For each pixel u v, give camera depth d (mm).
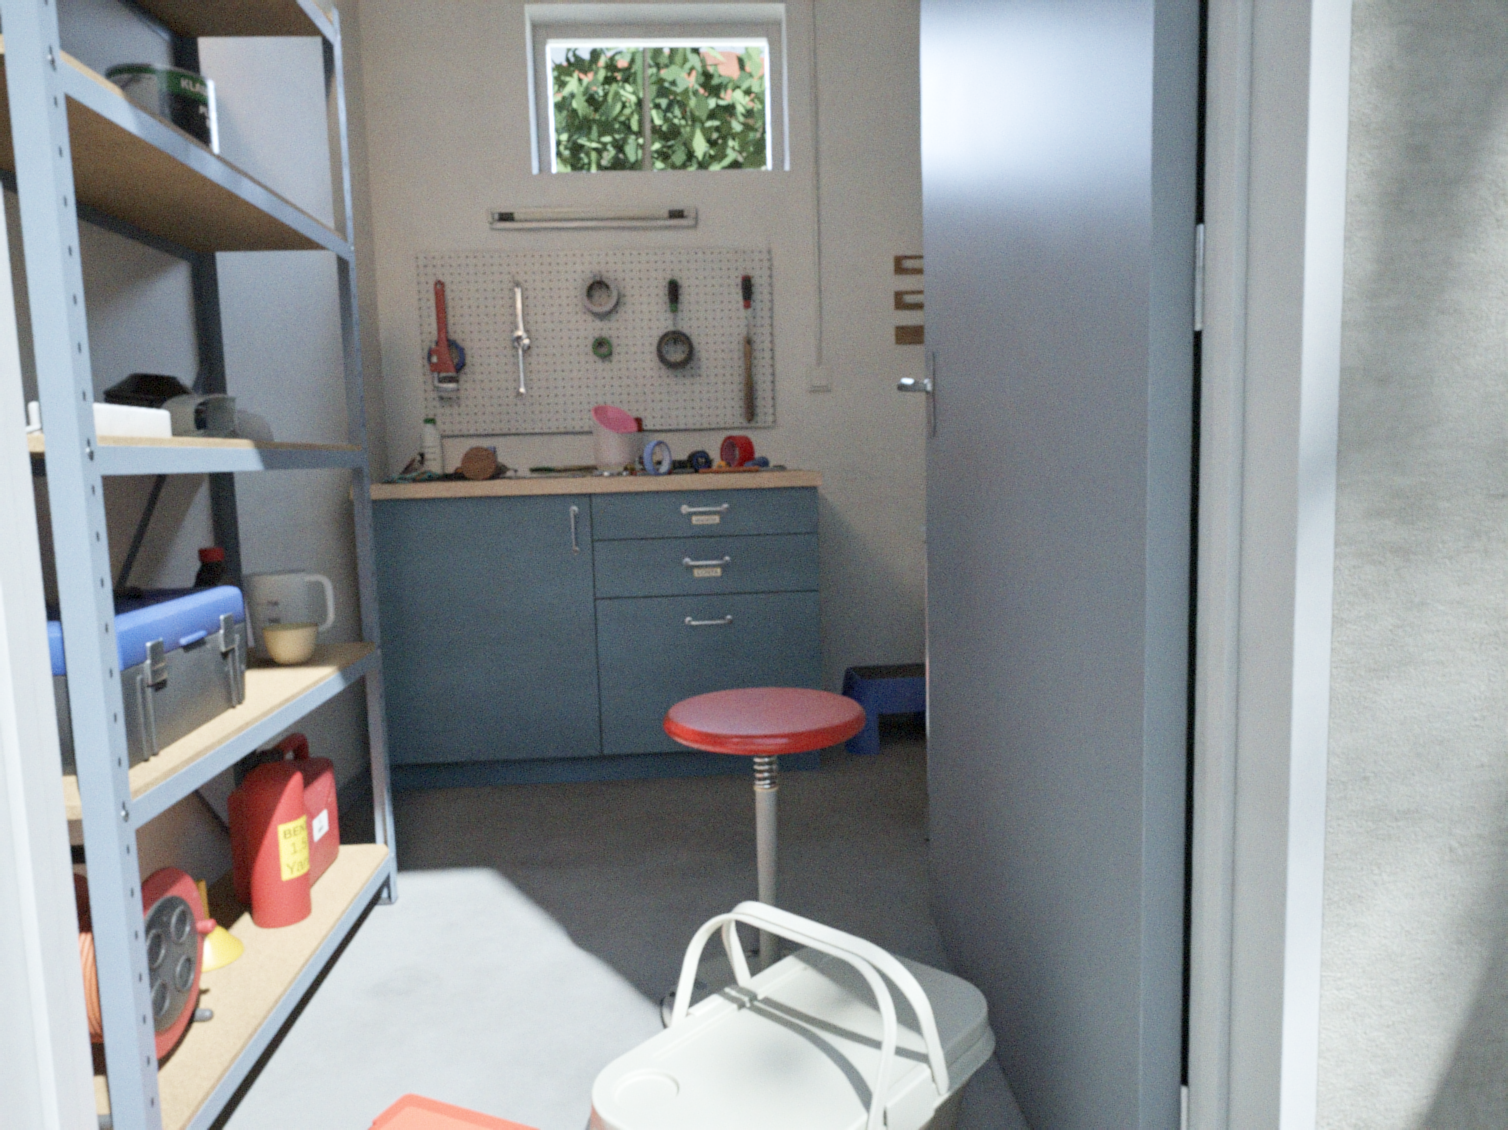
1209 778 900
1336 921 814
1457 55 748
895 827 2498
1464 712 802
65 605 1098
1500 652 798
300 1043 1633
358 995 1777
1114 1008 1048
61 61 1075
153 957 1308
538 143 3339
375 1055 1594
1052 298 1170
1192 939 966
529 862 2345
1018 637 1348
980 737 1567
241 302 2208
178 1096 1305
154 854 1774
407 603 2785
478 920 2055
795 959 1366
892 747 3175
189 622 1405
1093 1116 1120
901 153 3266
